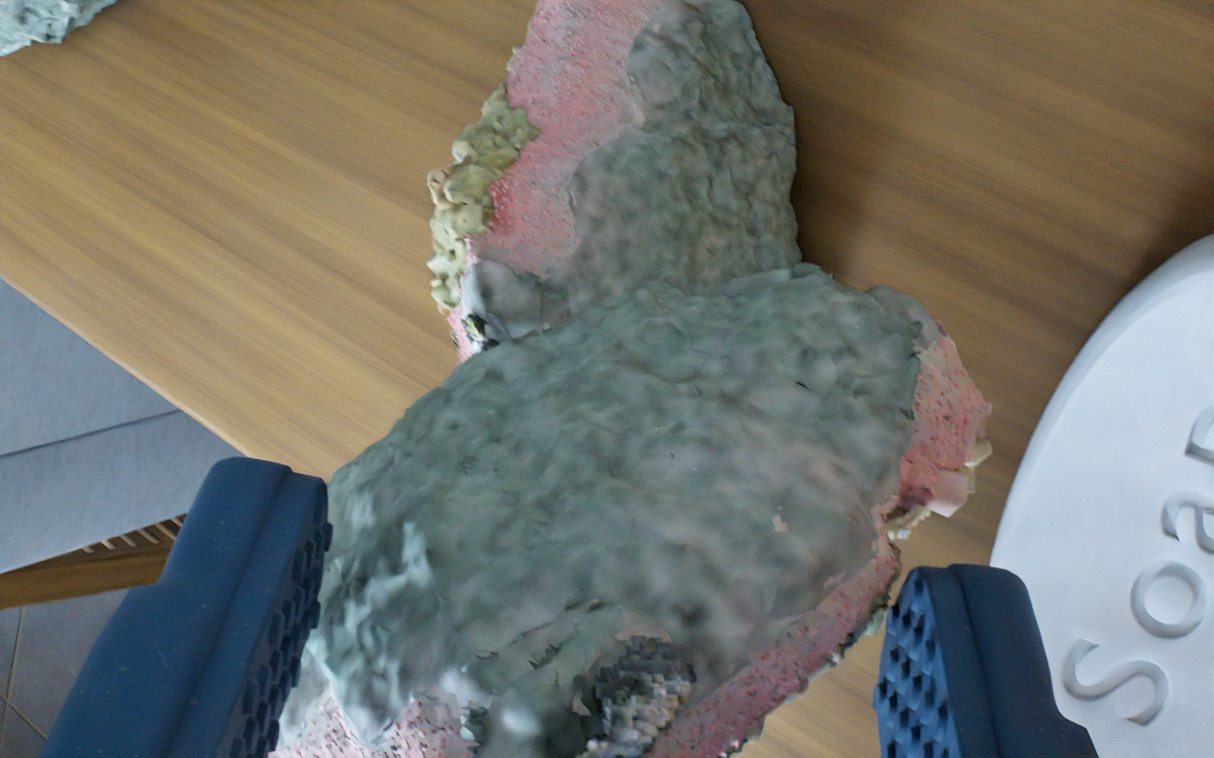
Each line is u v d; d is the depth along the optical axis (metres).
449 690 0.121
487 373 0.152
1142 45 0.198
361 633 0.136
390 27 0.281
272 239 0.304
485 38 0.268
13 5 0.312
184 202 0.319
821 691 0.239
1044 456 0.188
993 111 0.213
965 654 0.114
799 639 0.119
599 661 0.115
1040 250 0.211
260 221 0.306
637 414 0.137
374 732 0.128
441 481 0.139
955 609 0.120
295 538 0.123
